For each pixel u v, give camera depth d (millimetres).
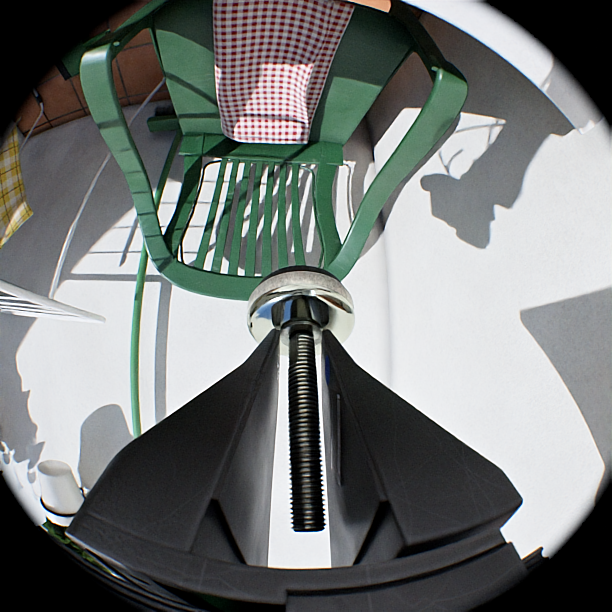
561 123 177
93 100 192
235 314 660
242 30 254
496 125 311
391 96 672
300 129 528
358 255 601
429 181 545
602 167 135
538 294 280
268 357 72
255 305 91
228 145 569
